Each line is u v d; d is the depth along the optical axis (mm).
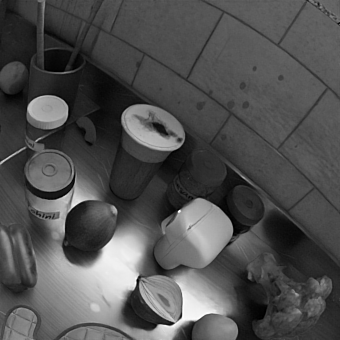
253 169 459
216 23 354
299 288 315
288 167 417
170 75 451
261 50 341
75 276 327
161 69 453
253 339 356
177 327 334
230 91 407
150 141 332
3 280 230
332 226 414
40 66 375
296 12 274
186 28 384
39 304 277
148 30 421
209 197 527
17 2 550
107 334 269
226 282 416
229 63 381
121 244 390
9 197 352
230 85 402
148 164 366
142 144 326
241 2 311
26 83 486
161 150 333
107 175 461
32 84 397
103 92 539
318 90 322
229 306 387
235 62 375
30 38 579
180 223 329
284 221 458
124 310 324
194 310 362
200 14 357
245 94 396
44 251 329
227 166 470
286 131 388
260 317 390
